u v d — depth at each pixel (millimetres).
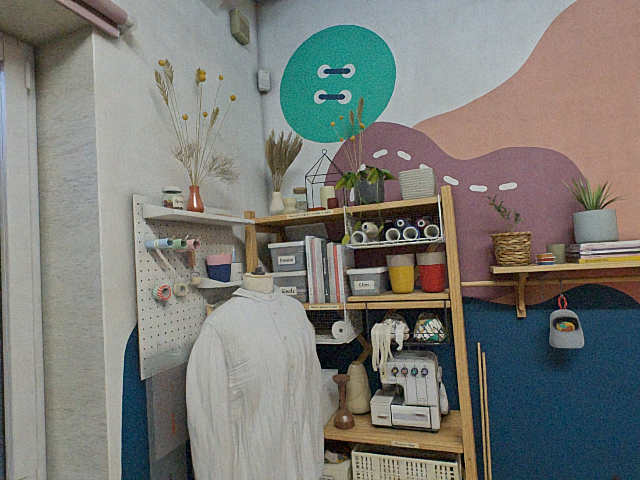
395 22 1827
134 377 1149
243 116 1880
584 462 1511
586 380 1516
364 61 1876
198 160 1398
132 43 1251
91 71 1113
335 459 1563
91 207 1098
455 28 1728
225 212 1625
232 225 1604
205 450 1063
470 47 1703
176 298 1309
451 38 1733
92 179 1100
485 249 1660
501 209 1641
